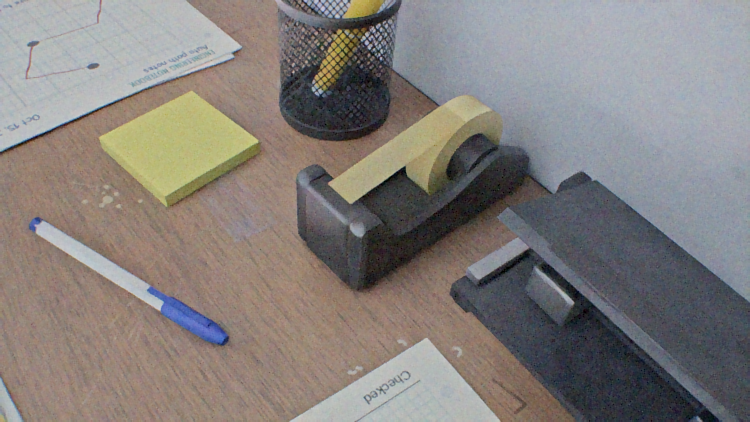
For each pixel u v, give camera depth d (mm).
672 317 283
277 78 495
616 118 372
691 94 327
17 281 354
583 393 325
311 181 349
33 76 470
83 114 447
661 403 325
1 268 358
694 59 317
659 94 343
